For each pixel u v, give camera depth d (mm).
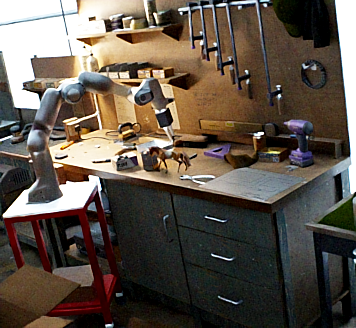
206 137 3508
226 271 2969
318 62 2906
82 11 4176
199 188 2890
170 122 3454
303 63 2956
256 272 2811
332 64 2861
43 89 4615
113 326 3401
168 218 3175
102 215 3563
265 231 2679
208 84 3516
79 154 3875
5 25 5592
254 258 2789
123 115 4219
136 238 3463
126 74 3766
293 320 2813
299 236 2808
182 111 3758
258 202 2615
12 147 4490
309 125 2836
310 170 2867
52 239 4353
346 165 2943
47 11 5208
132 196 3352
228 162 3198
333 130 2983
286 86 3108
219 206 2850
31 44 5583
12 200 5024
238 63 3295
